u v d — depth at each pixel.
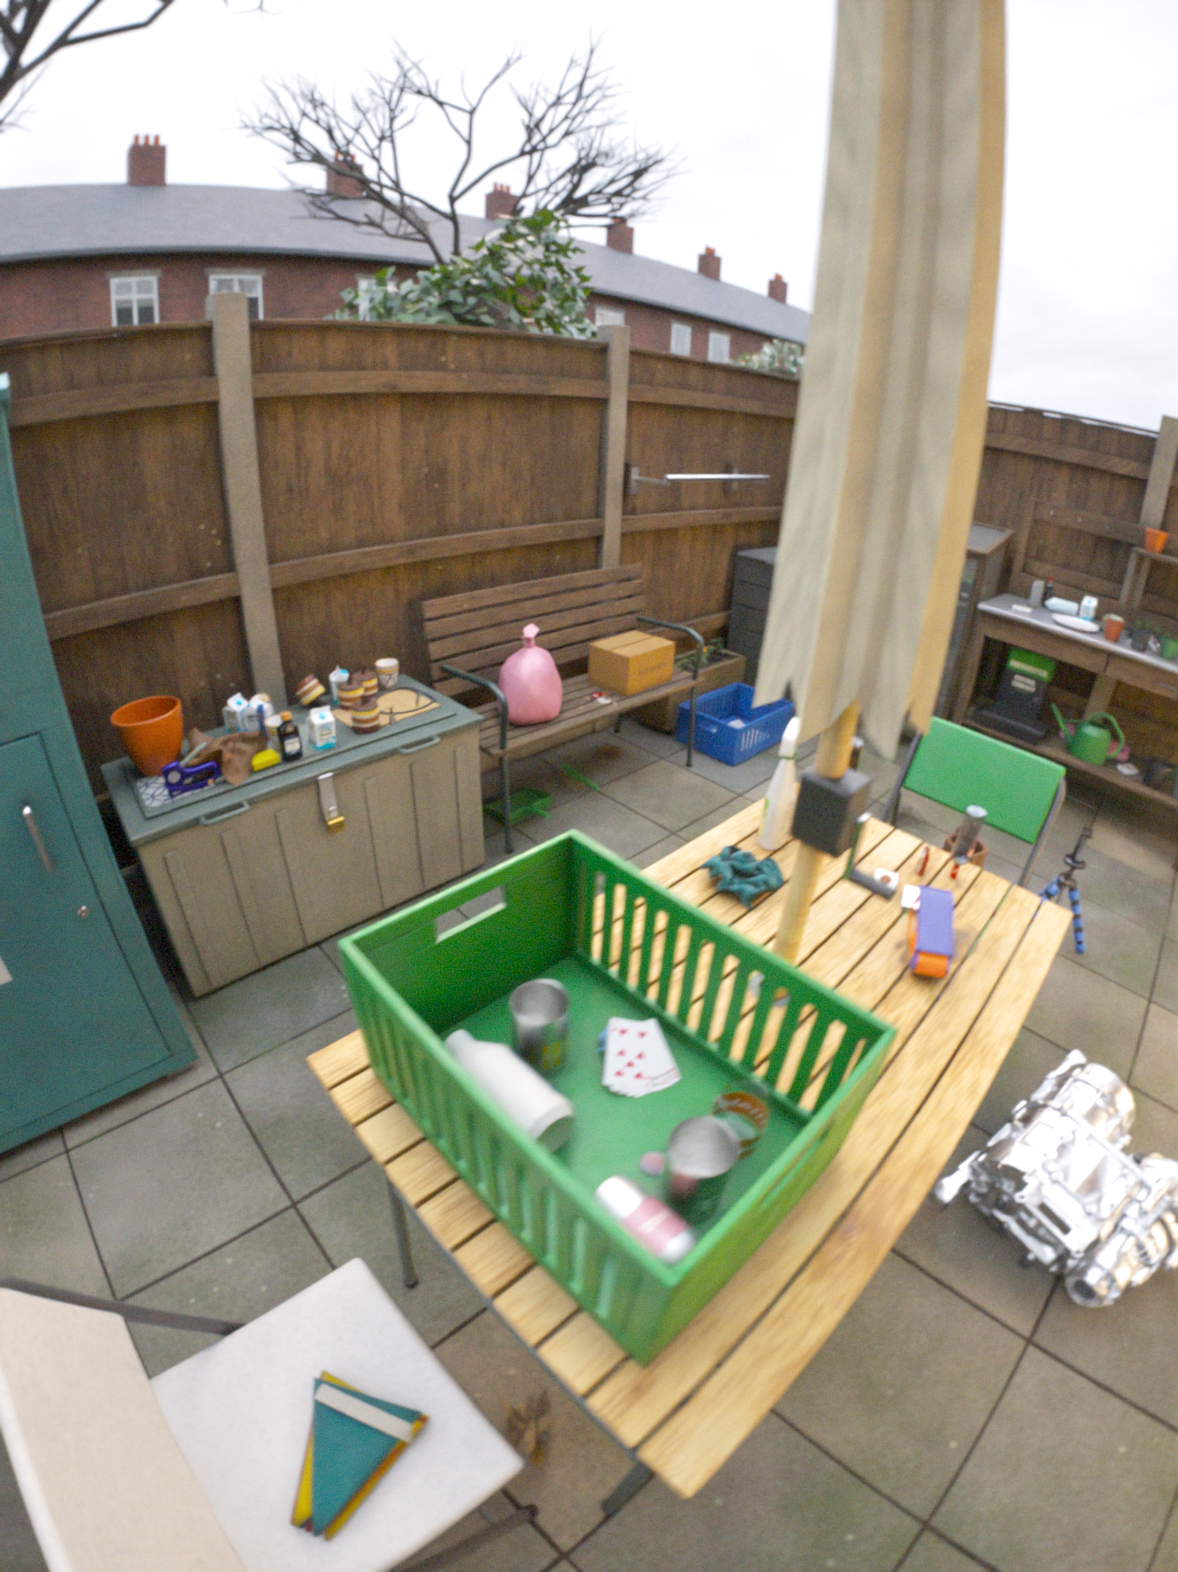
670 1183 0.659
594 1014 0.950
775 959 0.737
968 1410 0.924
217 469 1.823
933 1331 1.079
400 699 2.226
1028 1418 0.885
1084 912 2.270
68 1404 0.405
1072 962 2.036
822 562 0.673
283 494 2.002
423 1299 1.157
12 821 1.076
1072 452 2.720
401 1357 0.727
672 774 3.111
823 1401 0.981
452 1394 0.690
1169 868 2.519
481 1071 0.766
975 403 0.586
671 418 3.042
